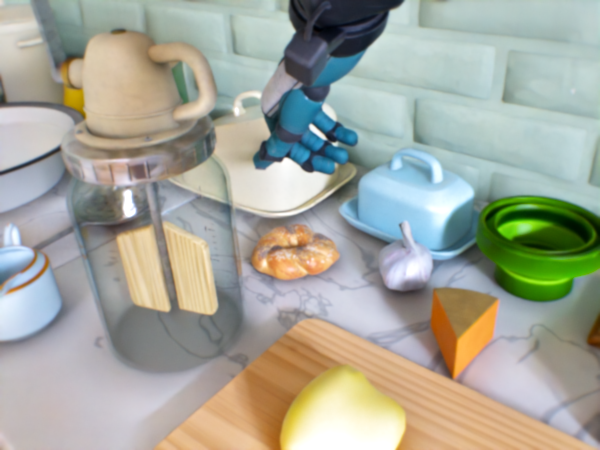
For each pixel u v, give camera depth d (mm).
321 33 330
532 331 518
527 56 623
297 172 706
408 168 661
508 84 650
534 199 597
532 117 650
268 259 602
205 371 496
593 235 533
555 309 542
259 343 523
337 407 370
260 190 710
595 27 568
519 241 602
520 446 392
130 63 398
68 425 453
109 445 435
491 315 489
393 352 504
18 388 491
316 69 296
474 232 651
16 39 1047
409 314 547
